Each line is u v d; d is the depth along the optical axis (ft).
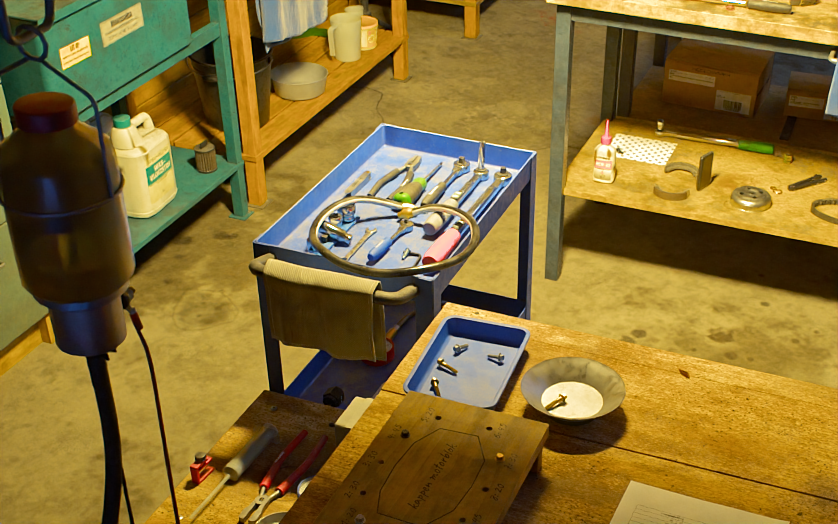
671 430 5.536
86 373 10.392
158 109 13.401
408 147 7.878
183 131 12.965
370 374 7.752
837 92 9.567
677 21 9.889
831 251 12.441
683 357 6.009
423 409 5.277
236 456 6.655
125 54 10.129
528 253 7.905
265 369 10.510
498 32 17.224
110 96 10.157
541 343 6.074
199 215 12.685
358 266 6.344
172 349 10.714
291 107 13.542
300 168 13.623
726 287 11.815
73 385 10.249
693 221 12.876
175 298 11.384
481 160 7.505
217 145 12.714
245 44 11.863
